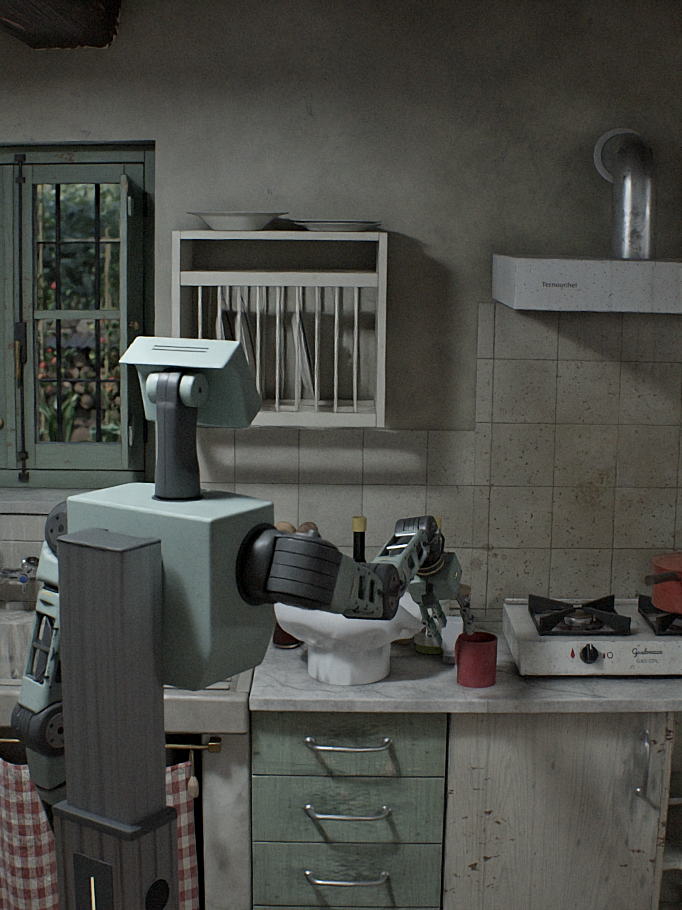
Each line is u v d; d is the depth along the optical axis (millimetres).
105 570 2004
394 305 3253
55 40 2999
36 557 3333
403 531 2633
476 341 3265
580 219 3220
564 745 2818
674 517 3321
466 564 3340
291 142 3192
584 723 2810
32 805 2788
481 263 3237
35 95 3174
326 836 2851
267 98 3176
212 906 2889
